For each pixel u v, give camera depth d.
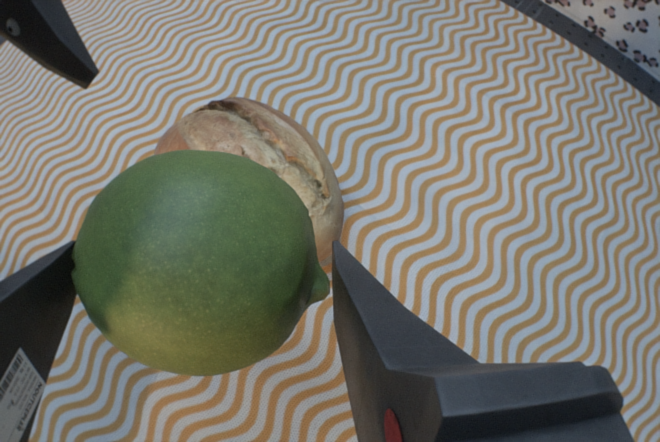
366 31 0.441
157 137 0.373
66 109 0.388
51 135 0.374
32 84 0.406
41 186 0.349
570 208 0.355
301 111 0.388
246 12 0.451
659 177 0.378
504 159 0.374
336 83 0.405
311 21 0.445
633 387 0.286
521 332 0.307
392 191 0.355
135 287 0.097
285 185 0.124
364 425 0.093
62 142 0.370
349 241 0.335
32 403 0.097
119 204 0.103
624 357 0.297
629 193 0.366
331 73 0.411
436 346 0.079
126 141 0.371
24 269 0.103
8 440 0.085
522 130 0.390
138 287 0.097
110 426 0.267
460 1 0.477
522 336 0.306
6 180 0.351
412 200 0.352
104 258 0.101
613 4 0.426
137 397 0.278
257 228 0.107
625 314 0.313
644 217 0.355
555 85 0.422
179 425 0.272
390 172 0.363
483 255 0.334
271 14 0.450
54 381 0.278
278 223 0.111
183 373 0.112
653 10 0.390
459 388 0.051
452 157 0.372
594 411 0.051
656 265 0.333
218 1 0.461
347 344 0.105
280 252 0.109
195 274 0.098
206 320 0.100
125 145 0.369
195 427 0.272
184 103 0.391
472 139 0.382
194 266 0.098
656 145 0.397
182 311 0.098
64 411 0.269
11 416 0.087
